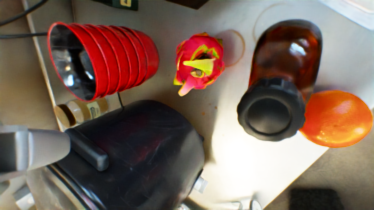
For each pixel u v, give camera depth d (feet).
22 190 1.821
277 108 0.240
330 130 0.603
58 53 0.844
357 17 0.614
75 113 1.567
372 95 0.687
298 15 0.703
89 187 0.631
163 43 1.101
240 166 1.193
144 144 0.876
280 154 1.000
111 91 0.851
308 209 3.574
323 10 0.659
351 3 0.609
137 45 0.880
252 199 1.221
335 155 3.472
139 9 1.089
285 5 0.711
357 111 0.571
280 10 0.726
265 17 0.764
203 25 0.921
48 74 1.495
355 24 0.631
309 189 4.044
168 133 1.011
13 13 1.168
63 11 1.372
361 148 3.192
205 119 1.181
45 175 0.657
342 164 3.474
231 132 1.114
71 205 0.614
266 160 1.065
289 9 0.710
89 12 1.338
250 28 0.812
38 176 0.684
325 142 0.638
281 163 1.020
